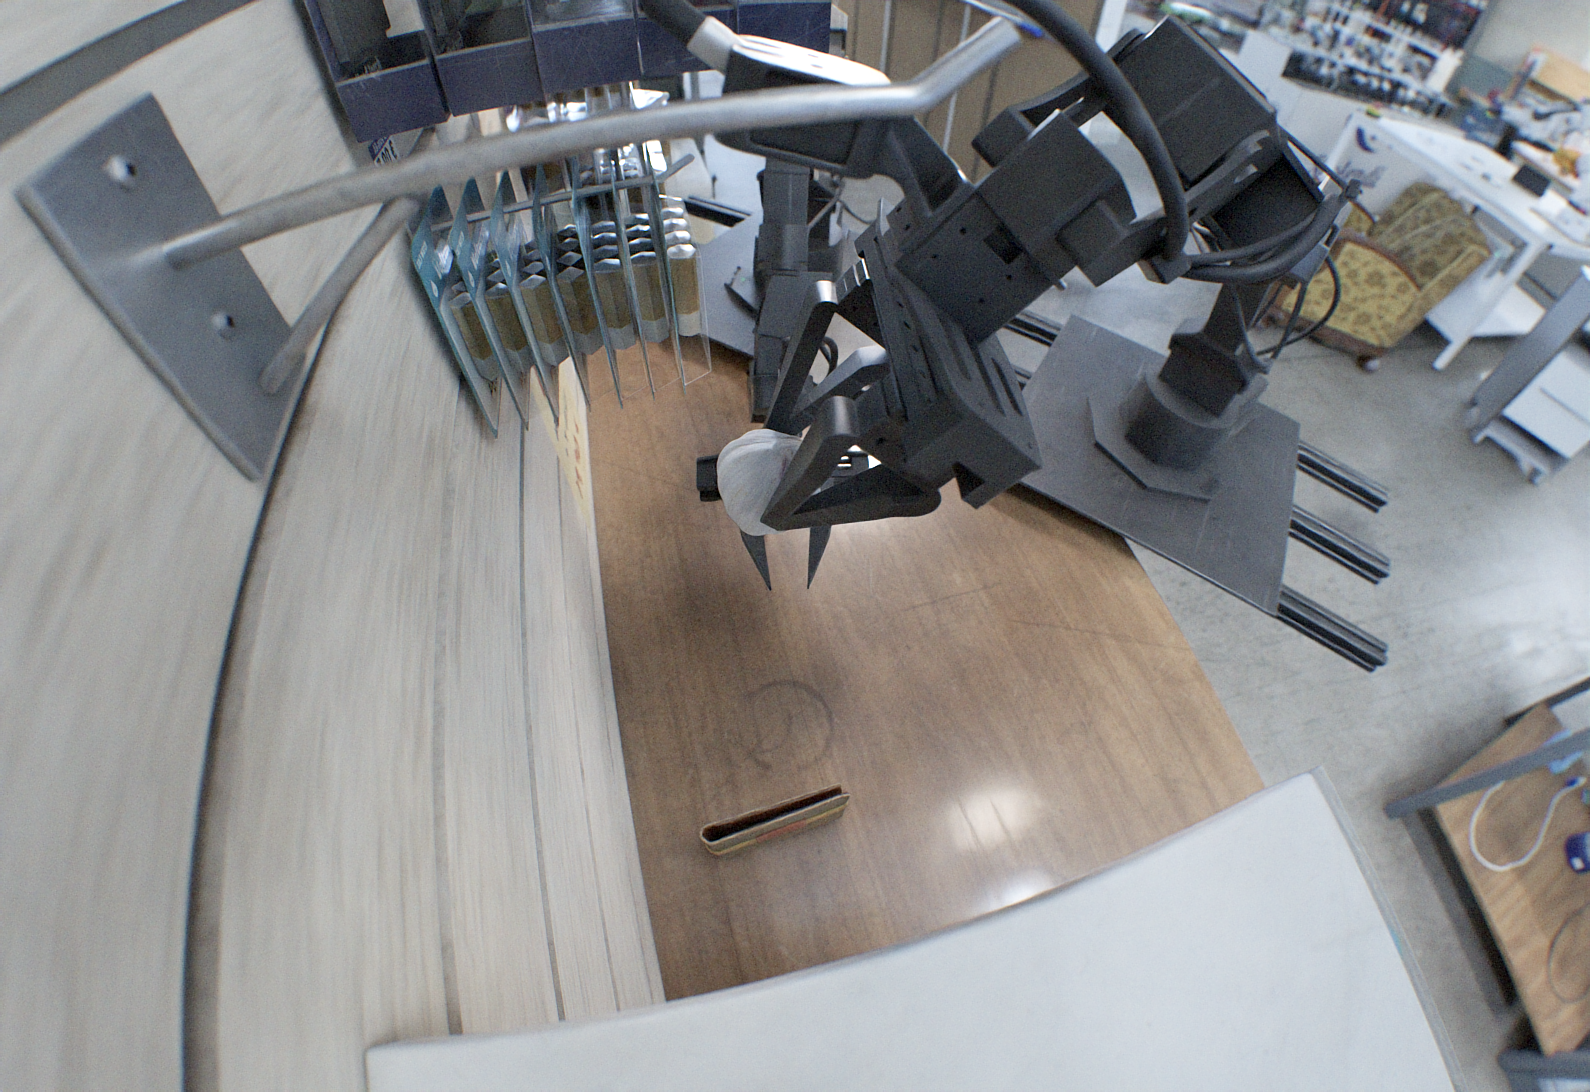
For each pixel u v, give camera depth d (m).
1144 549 1.762
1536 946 0.889
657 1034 0.115
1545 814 1.070
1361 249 2.004
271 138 0.139
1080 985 0.119
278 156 0.143
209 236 0.096
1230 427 0.640
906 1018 0.117
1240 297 0.486
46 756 0.060
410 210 0.110
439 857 0.181
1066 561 0.663
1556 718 1.221
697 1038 0.114
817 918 0.462
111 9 0.074
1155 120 0.153
